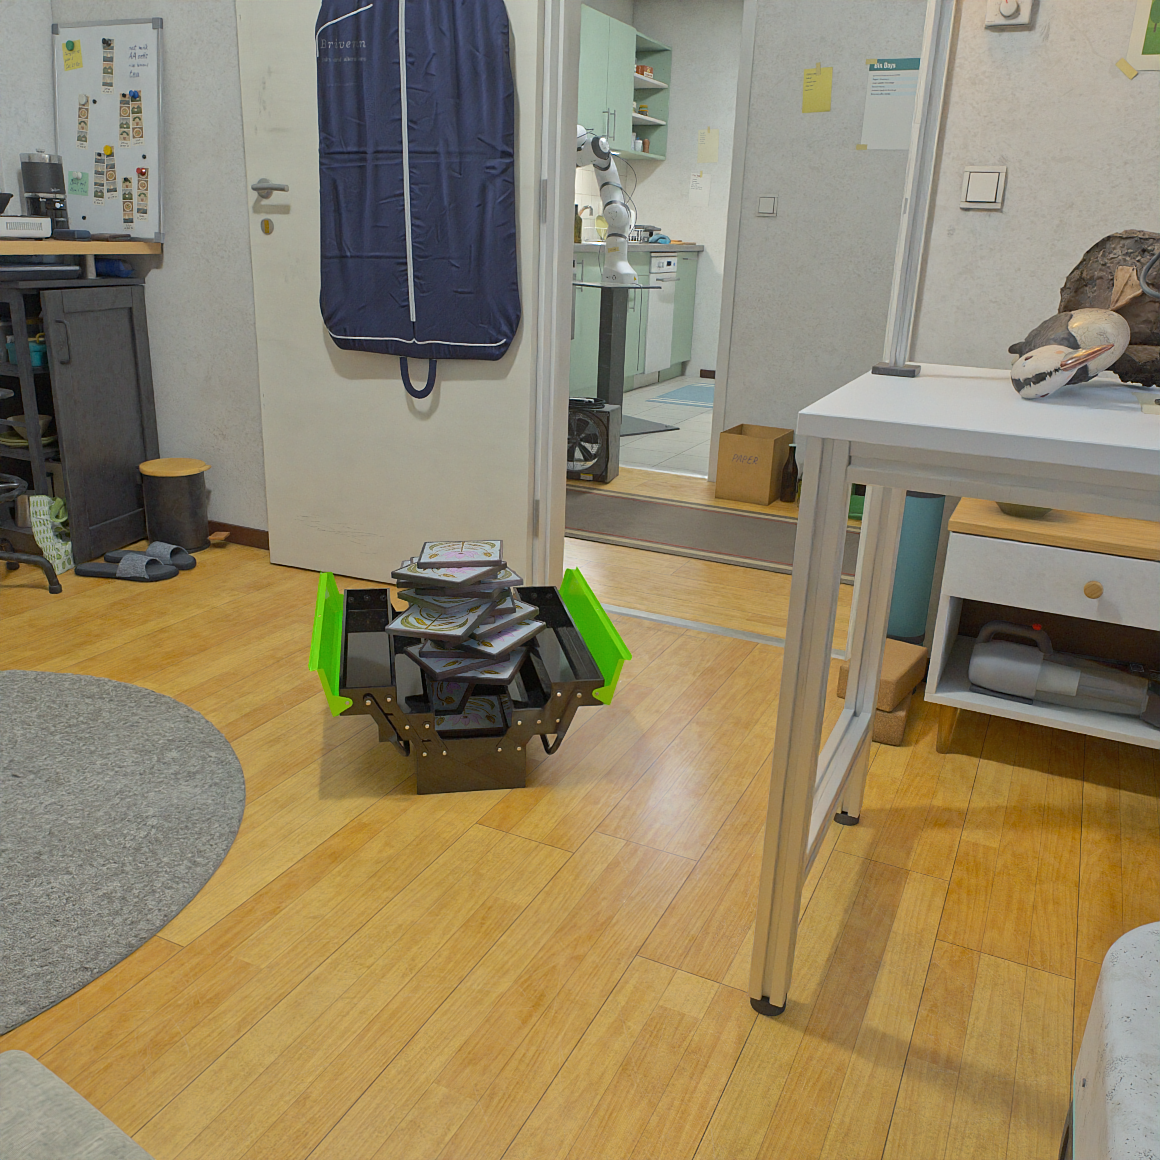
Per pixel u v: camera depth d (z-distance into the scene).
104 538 3.125
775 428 4.198
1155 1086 0.806
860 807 1.870
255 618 2.710
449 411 2.758
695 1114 1.238
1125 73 1.989
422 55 2.416
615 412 4.259
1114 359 1.304
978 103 2.110
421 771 1.889
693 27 6.910
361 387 2.836
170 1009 1.369
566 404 2.834
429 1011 1.383
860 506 3.862
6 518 3.198
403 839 1.766
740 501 4.080
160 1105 1.222
